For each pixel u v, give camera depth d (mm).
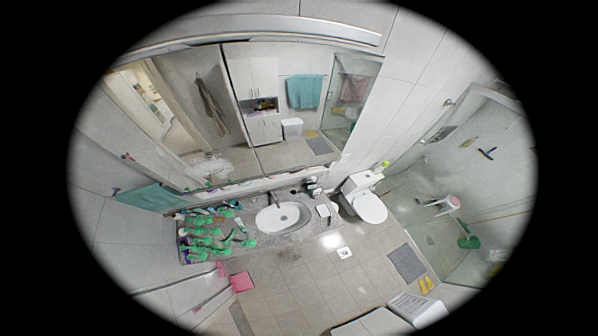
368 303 963
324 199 1026
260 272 1203
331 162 700
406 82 438
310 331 750
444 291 846
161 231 692
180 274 617
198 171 386
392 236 1533
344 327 719
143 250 485
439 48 284
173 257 661
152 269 461
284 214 1073
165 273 520
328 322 826
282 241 798
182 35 78
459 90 562
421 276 1126
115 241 361
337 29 119
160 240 643
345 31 123
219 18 75
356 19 190
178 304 429
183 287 559
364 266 1279
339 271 1246
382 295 1017
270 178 683
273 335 699
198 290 648
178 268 638
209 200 843
